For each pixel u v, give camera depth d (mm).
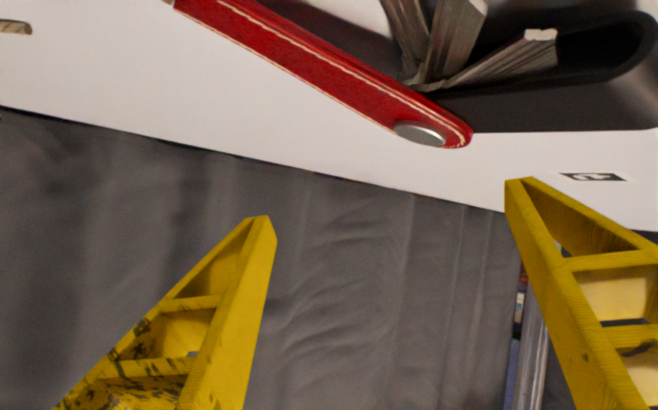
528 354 822
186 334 67
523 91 95
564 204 62
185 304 64
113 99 258
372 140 277
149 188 434
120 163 395
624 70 77
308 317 563
